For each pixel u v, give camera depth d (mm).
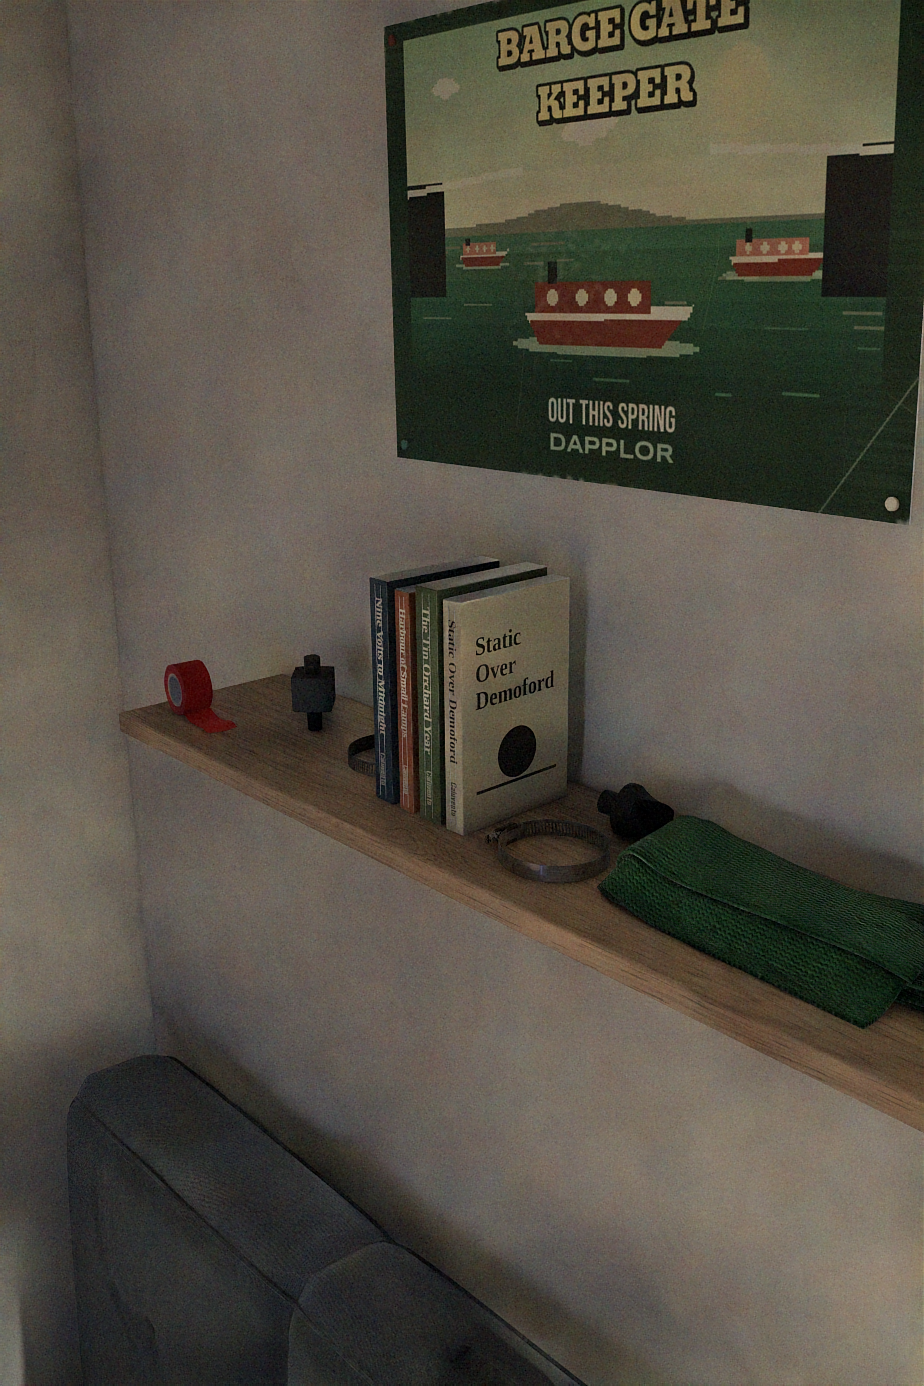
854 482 846
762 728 947
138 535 1583
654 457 965
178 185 1365
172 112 1346
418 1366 1183
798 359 858
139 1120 1537
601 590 1036
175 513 1506
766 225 854
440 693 988
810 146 818
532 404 1046
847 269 818
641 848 894
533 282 1018
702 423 927
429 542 1181
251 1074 1656
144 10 1346
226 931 1625
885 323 807
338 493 1267
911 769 862
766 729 944
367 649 1284
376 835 1003
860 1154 958
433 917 1294
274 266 1269
